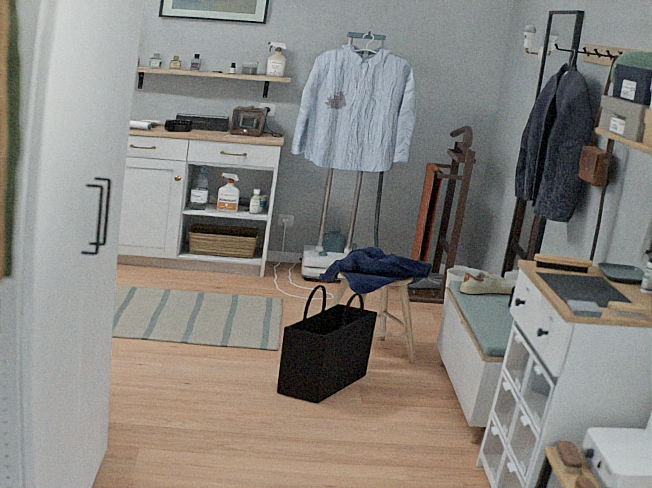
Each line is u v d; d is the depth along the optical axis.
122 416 3.381
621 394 2.517
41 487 1.992
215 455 3.150
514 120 5.033
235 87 5.429
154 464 3.035
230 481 2.973
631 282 2.820
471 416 3.353
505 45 5.376
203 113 5.473
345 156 5.139
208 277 5.281
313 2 5.280
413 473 3.144
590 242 3.582
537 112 4.034
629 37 3.340
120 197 2.702
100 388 2.744
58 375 2.102
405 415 3.637
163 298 4.810
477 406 3.339
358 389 3.865
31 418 1.864
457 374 3.699
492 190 5.373
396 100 5.043
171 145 5.116
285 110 5.477
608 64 3.500
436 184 5.174
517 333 2.986
